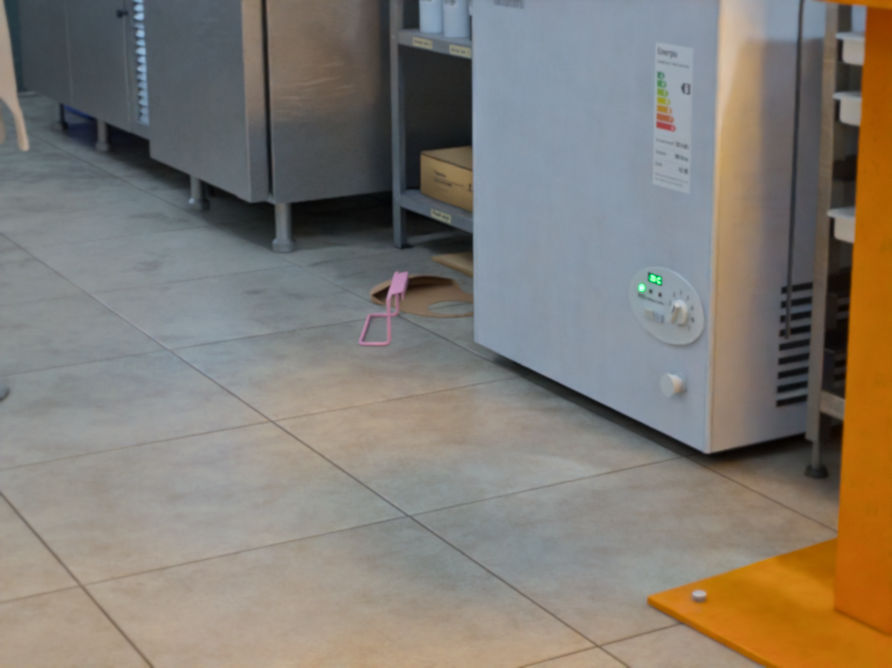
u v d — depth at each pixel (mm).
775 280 2852
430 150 4498
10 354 3574
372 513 2729
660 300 2914
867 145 2163
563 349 3212
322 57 4292
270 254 4383
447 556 2565
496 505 2755
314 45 4274
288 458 2970
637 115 2903
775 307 2865
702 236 2795
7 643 2303
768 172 2792
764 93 2751
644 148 2899
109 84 5385
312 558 2563
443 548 2593
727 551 2570
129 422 3157
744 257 2809
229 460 2963
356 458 2966
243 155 4280
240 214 4838
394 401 3257
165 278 4162
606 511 2726
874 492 2248
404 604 2408
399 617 2369
